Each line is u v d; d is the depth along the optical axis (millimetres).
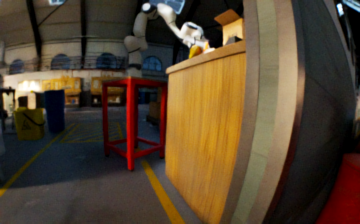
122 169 1173
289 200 376
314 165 429
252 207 350
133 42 1098
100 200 772
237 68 431
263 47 299
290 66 239
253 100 353
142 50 1243
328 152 549
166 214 714
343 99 598
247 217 365
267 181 312
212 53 528
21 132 1561
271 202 298
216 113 555
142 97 10541
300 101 250
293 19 199
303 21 220
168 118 1032
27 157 1137
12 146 1332
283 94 267
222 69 500
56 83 6469
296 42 211
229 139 493
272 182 298
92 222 600
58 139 1791
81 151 1464
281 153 279
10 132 1913
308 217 544
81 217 616
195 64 657
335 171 976
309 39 241
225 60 479
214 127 571
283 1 203
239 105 441
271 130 308
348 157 312
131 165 1130
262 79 320
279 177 280
